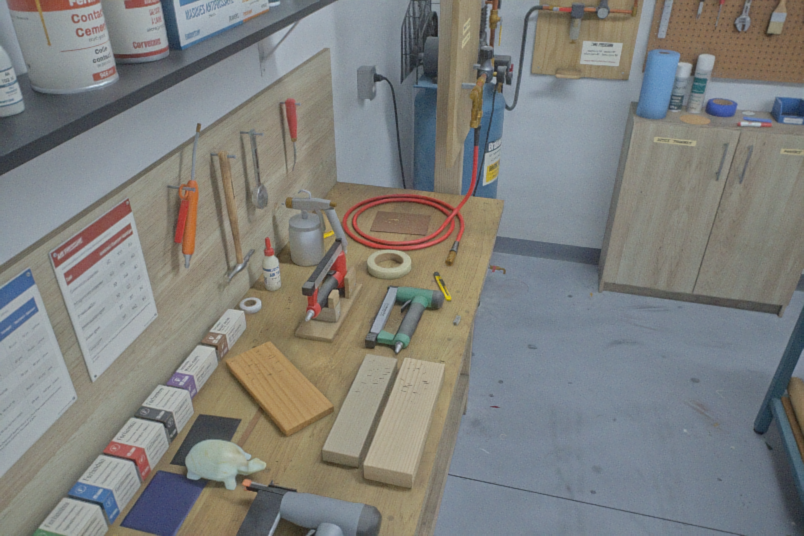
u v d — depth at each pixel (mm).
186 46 1016
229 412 1279
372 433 1232
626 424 2472
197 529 1054
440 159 2082
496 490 2210
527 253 3534
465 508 2148
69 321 1025
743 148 2680
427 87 2548
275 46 1548
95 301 1073
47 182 965
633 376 2704
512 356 2815
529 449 2365
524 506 2155
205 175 1367
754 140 2653
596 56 2899
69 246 996
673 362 2781
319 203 1670
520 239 3500
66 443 1057
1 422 913
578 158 3185
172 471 1155
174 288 1310
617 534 2064
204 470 1115
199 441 1214
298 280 1688
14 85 734
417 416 1218
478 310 3106
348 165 2377
